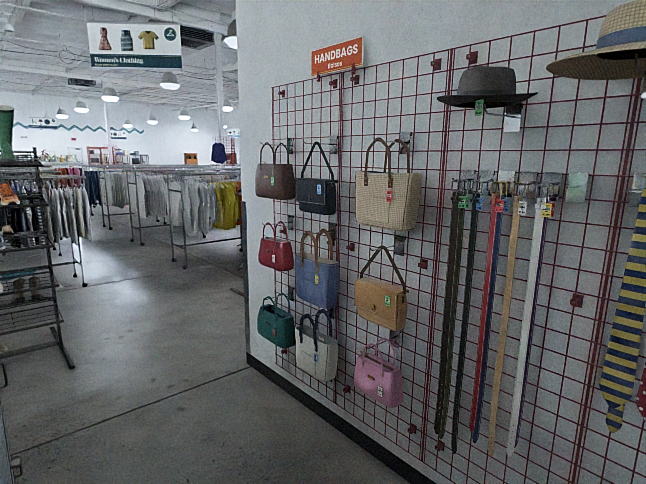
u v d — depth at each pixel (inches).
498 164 58.20
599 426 53.86
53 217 186.68
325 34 82.89
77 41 542.60
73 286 200.74
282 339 95.43
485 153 60.78
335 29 80.61
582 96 50.47
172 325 155.70
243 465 85.35
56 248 282.17
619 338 45.55
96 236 325.62
